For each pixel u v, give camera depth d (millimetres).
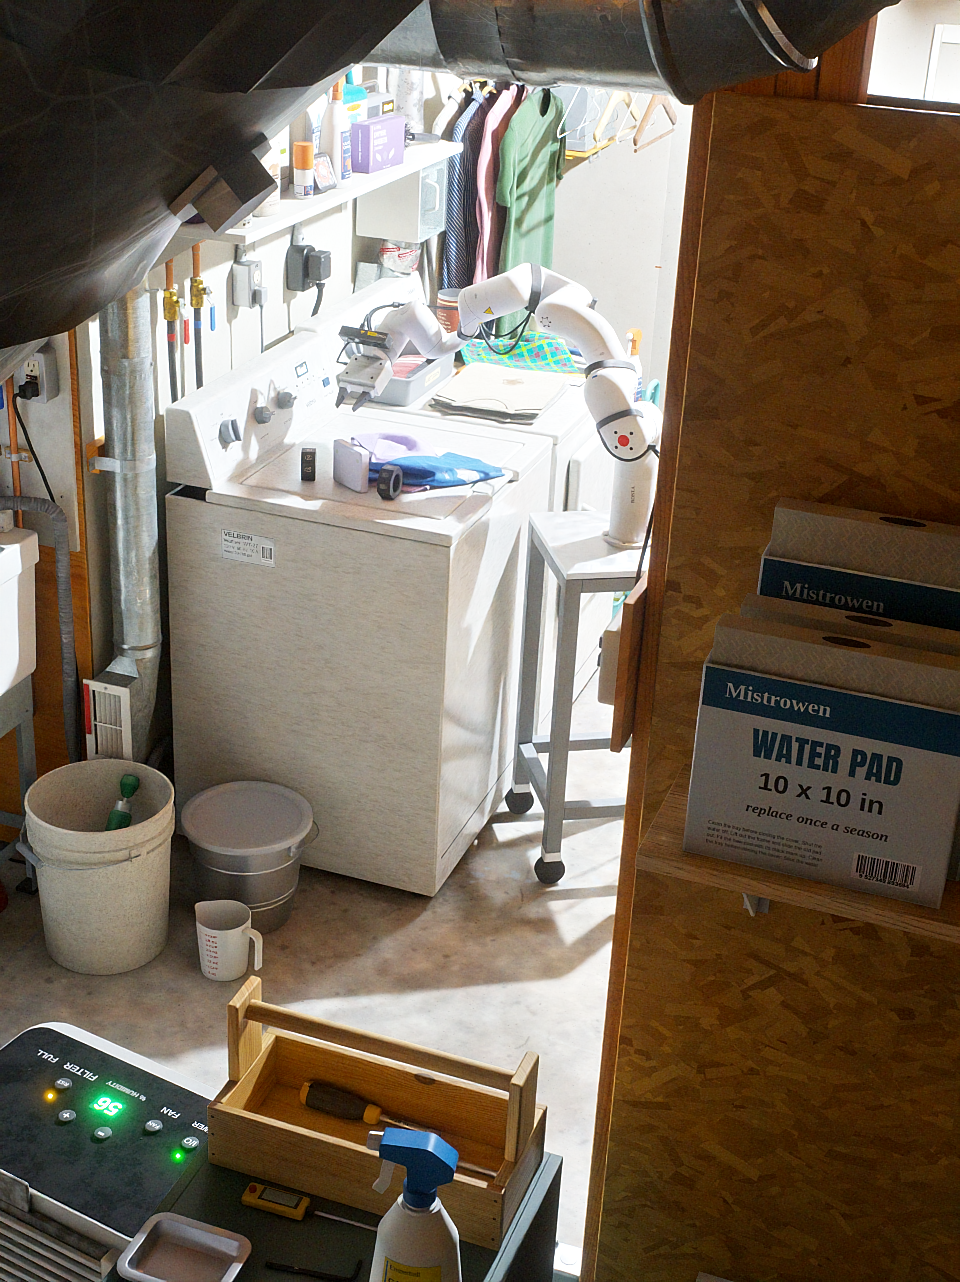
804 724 1658
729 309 1710
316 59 148
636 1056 2110
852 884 1708
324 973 3722
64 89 126
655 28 868
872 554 1698
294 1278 1882
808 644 1632
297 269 4342
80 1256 2102
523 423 4230
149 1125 2253
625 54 892
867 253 1644
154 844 3600
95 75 127
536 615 4105
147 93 133
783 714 1662
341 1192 1977
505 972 3755
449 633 3678
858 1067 2006
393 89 4557
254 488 3750
